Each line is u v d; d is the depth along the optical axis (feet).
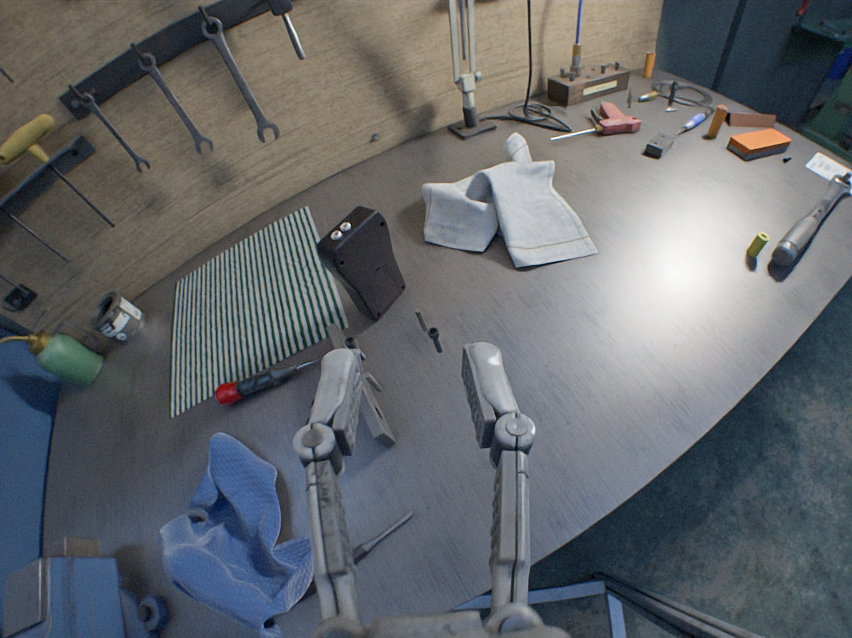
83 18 0.814
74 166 1.189
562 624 2.729
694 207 1.428
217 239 1.971
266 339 1.459
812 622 2.080
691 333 1.120
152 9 0.935
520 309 1.304
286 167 1.872
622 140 1.791
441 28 1.609
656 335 1.145
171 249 1.834
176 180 1.565
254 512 1.015
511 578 0.214
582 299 1.277
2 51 0.714
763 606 2.314
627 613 2.648
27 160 1.030
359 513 1.027
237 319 1.564
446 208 1.529
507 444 0.294
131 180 1.416
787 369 3.440
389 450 1.119
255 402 1.306
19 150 0.902
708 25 2.296
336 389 0.340
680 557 2.793
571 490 0.954
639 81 2.235
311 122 1.737
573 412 1.072
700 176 1.538
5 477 1.156
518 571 0.217
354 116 1.832
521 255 1.393
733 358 1.038
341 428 0.306
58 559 0.752
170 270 1.927
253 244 1.859
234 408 1.310
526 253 1.408
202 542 0.898
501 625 0.176
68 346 1.437
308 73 1.513
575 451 1.010
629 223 1.436
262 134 1.536
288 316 1.491
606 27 1.956
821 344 3.463
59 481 1.280
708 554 2.730
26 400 1.469
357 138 1.953
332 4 1.286
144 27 0.969
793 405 3.212
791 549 2.493
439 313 1.360
